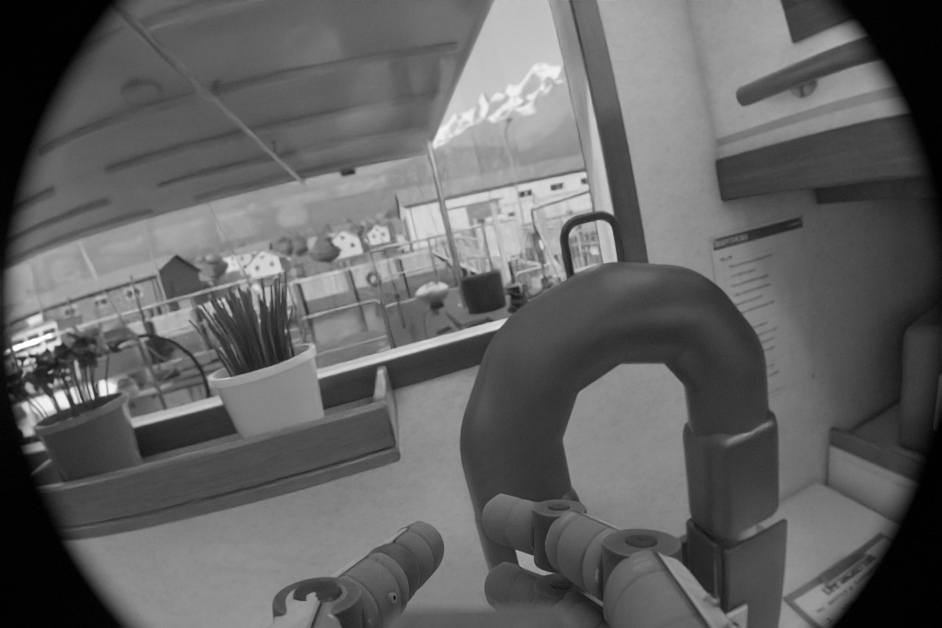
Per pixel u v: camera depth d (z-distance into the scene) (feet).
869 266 2.287
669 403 2.049
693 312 1.076
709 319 1.087
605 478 2.019
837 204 2.169
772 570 1.243
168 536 1.604
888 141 1.130
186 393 12.422
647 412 2.026
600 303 1.031
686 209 1.945
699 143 1.922
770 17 1.446
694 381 1.143
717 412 1.146
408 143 10.314
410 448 1.789
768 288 2.102
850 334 2.305
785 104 1.526
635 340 1.058
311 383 1.397
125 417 1.339
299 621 0.244
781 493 2.323
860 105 1.223
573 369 1.023
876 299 2.335
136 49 3.550
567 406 1.047
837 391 2.334
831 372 2.300
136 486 1.112
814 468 2.369
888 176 1.171
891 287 2.364
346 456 1.239
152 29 3.193
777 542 1.227
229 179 9.292
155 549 1.596
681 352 1.107
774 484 1.199
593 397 1.951
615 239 1.119
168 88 4.558
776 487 1.207
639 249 1.888
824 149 1.383
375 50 5.204
